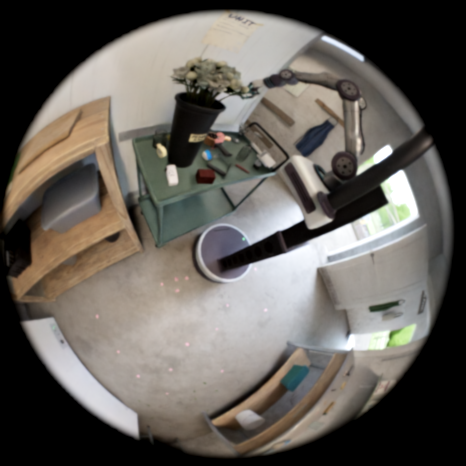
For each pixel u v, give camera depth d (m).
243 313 1.279
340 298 1.840
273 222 1.909
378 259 1.147
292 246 0.523
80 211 0.379
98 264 0.757
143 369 0.666
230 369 0.979
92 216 0.477
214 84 0.225
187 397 0.662
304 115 1.523
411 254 0.647
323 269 1.967
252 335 1.222
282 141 2.093
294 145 1.971
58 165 0.111
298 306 1.613
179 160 0.549
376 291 1.219
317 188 0.347
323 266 1.951
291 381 0.801
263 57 0.302
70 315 0.516
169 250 1.197
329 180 0.378
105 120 0.190
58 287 0.473
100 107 0.188
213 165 0.657
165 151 0.543
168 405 0.521
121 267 0.950
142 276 1.014
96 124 0.174
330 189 0.401
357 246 1.766
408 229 0.843
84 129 0.153
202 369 0.887
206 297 1.192
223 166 0.725
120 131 0.448
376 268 1.196
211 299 1.204
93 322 0.638
